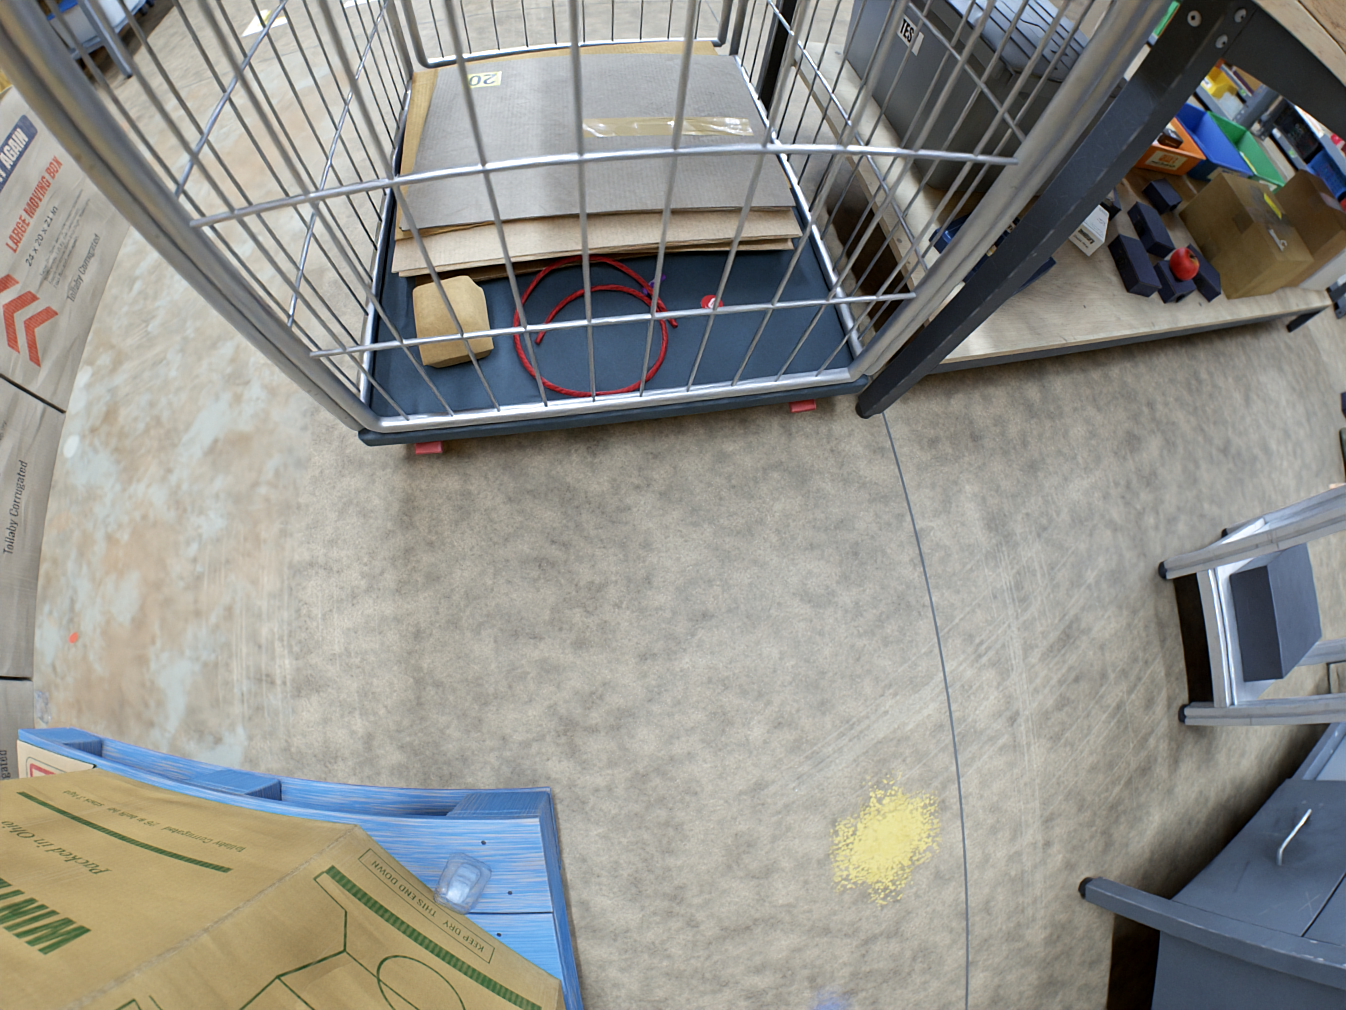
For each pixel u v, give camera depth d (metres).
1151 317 0.737
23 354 0.757
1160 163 0.924
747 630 0.751
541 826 0.521
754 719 0.689
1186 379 0.943
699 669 0.726
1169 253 0.791
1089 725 0.623
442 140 0.801
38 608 0.681
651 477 0.860
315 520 0.815
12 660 0.572
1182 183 0.956
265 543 0.792
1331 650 0.370
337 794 0.607
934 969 0.448
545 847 0.513
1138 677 0.647
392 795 0.617
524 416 0.662
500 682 0.715
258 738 0.643
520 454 0.875
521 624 0.755
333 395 0.542
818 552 0.803
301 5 1.648
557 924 0.461
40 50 0.148
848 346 0.729
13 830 0.208
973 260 0.446
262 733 0.648
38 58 0.150
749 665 0.727
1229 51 0.197
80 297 0.948
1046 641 0.707
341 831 0.467
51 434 0.826
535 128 0.810
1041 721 0.643
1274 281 0.717
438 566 0.791
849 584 0.778
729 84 0.873
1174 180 0.956
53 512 0.778
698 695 0.708
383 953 0.309
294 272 1.042
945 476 0.854
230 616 0.731
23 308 0.759
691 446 0.883
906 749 0.651
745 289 0.769
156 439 0.866
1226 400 0.914
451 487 0.848
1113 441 0.874
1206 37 0.196
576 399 0.669
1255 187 0.730
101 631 0.685
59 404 0.862
